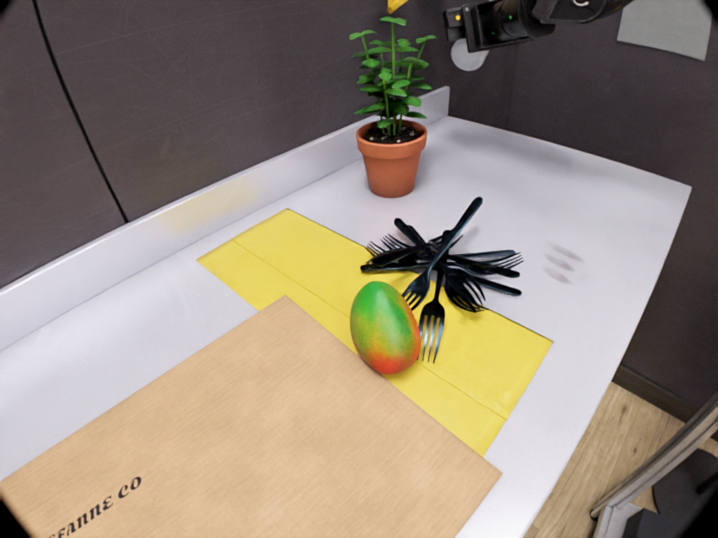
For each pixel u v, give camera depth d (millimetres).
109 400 358
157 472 297
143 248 507
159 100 455
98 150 428
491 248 504
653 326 1158
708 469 1030
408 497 274
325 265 499
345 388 352
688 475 1034
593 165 670
